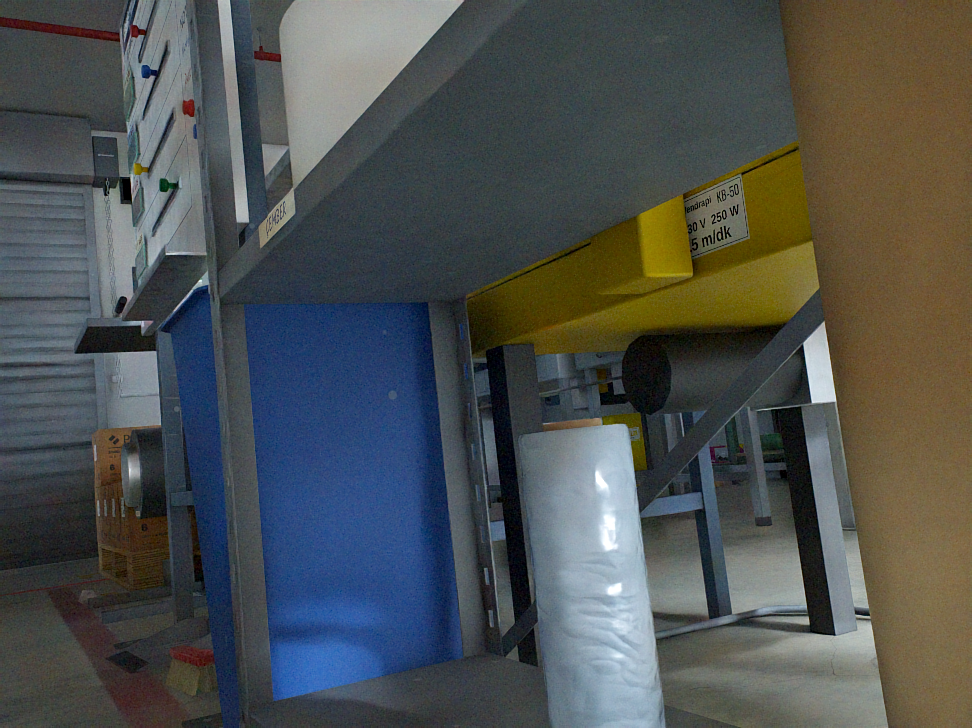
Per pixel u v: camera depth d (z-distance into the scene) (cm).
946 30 35.2
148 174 201.4
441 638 112.1
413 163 60.2
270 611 102.6
